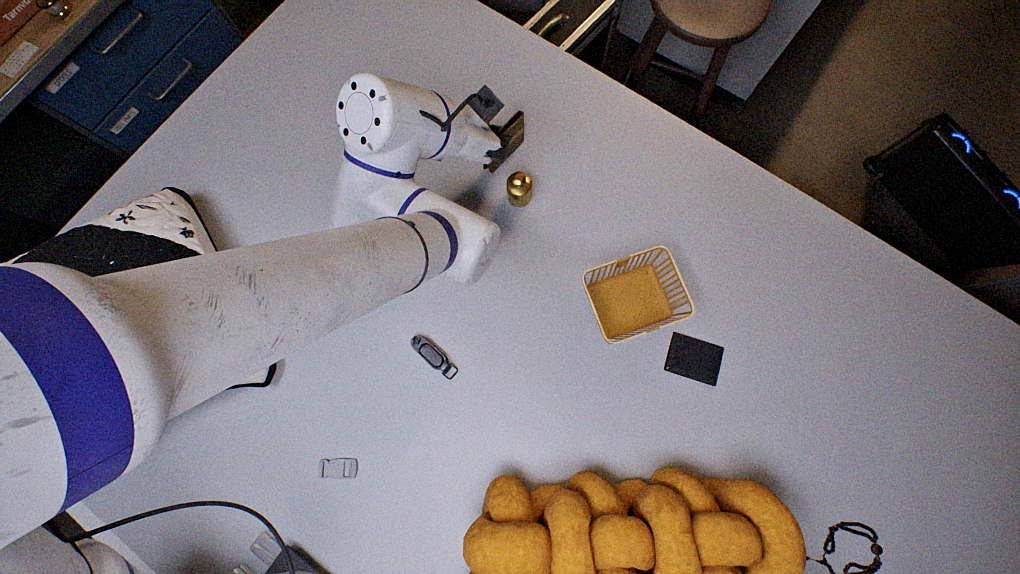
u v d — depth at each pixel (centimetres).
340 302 34.4
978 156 177.9
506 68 97.5
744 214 89.1
